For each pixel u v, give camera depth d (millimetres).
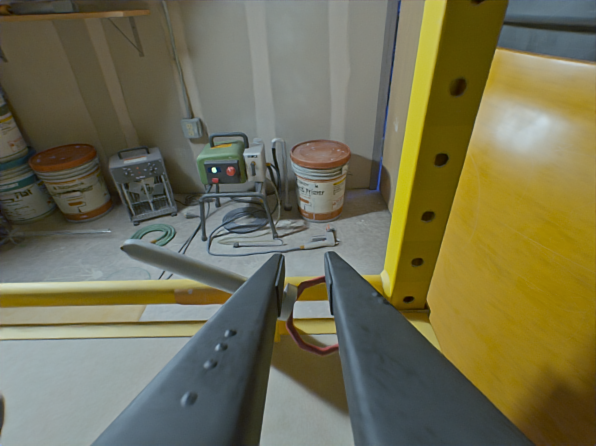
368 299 104
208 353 80
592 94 265
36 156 1775
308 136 1894
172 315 1300
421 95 224
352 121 1842
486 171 359
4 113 1663
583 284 289
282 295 136
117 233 1786
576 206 279
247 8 1535
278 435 241
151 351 303
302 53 1644
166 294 334
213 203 2017
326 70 1689
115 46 1629
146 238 1738
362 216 1838
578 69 271
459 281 436
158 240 1684
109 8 1537
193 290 333
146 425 59
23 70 1693
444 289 473
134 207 1965
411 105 245
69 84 1733
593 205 268
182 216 1906
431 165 241
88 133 1888
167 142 1918
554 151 293
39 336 321
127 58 1660
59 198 1780
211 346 83
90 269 1547
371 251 1583
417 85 231
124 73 1701
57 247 1700
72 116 1831
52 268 1563
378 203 1948
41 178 1719
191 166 2007
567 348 319
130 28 1584
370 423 58
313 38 1605
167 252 144
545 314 329
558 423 355
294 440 238
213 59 1661
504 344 386
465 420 57
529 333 351
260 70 1690
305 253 1588
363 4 1524
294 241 1670
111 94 1762
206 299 333
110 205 1979
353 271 129
